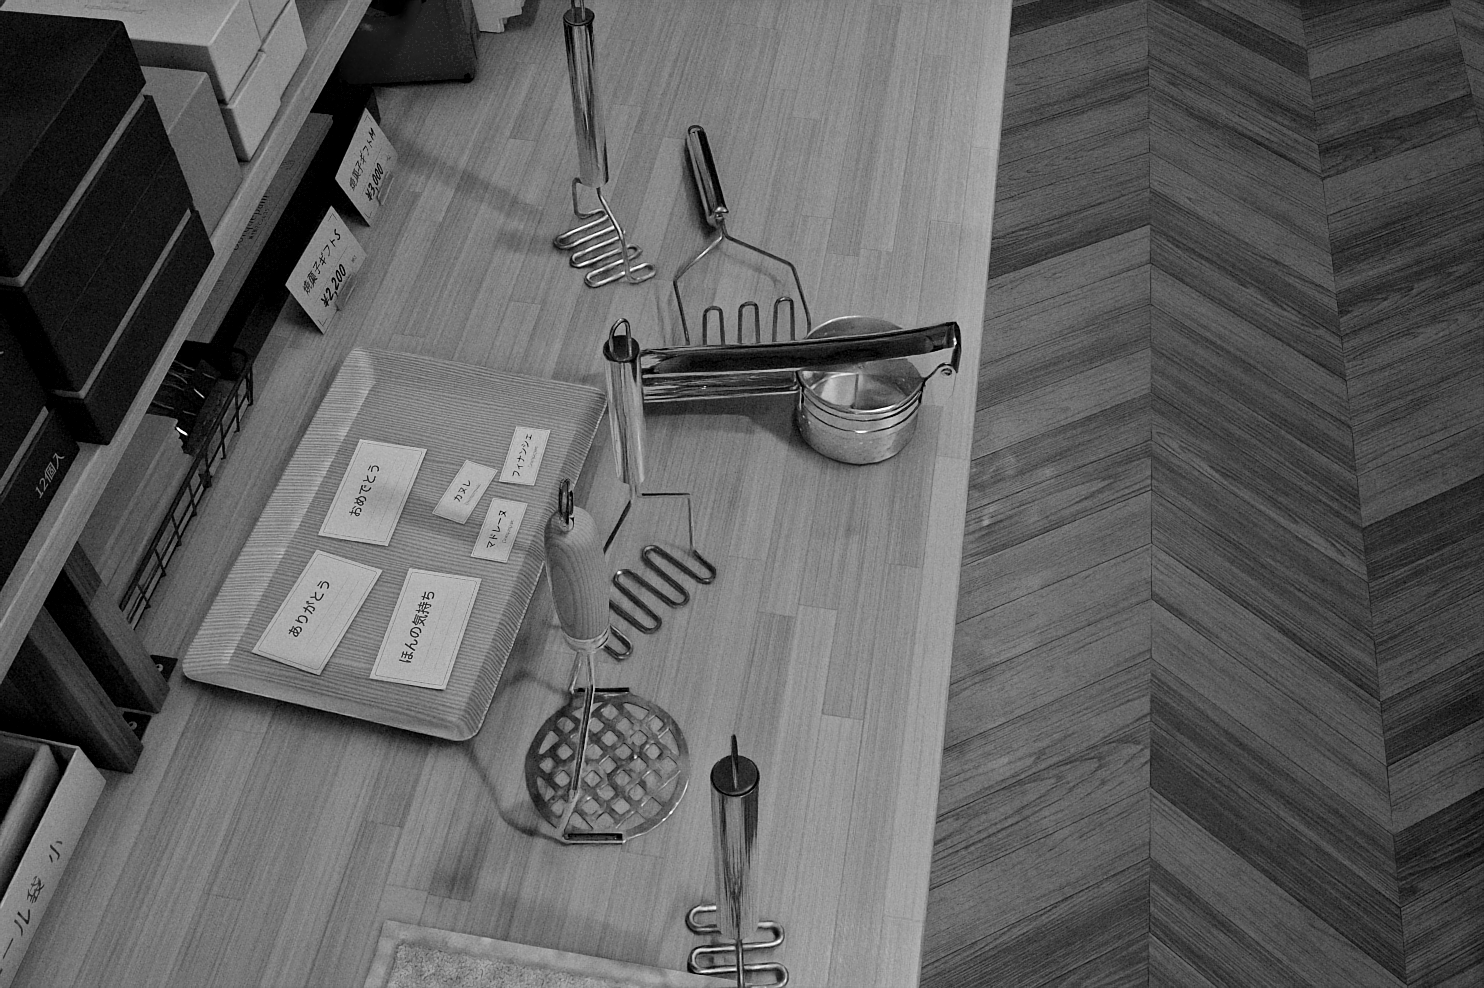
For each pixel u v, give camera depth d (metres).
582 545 0.675
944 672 0.919
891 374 0.985
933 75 1.285
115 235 0.657
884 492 1.005
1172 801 1.781
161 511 0.940
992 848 1.745
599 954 0.809
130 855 0.843
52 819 0.816
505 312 1.108
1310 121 2.572
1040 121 2.567
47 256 0.607
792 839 0.851
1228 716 1.852
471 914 0.823
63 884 0.832
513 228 1.165
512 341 1.090
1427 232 2.399
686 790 0.870
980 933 1.681
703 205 1.155
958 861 1.735
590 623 0.725
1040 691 1.875
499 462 1.017
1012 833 1.756
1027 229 2.398
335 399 1.036
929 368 0.977
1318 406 2.167
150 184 0.681
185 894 0.829
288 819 0.857
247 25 0.769
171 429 0.931
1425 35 2.732
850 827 0.855
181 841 0.848
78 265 0.631
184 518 0.977
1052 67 2.661
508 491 1.001
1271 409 2.163
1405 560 1.998
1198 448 2.118
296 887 0.832
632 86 1.275
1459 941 1.670
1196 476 2.087
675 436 1.035
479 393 1.051
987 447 2.119
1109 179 2.474
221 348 1.020
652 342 1.089
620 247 1.145
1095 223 2.407
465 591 0.950
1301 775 1.801
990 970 1.655
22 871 0.792
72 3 0.756
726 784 0.629
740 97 1.265
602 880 0.835
